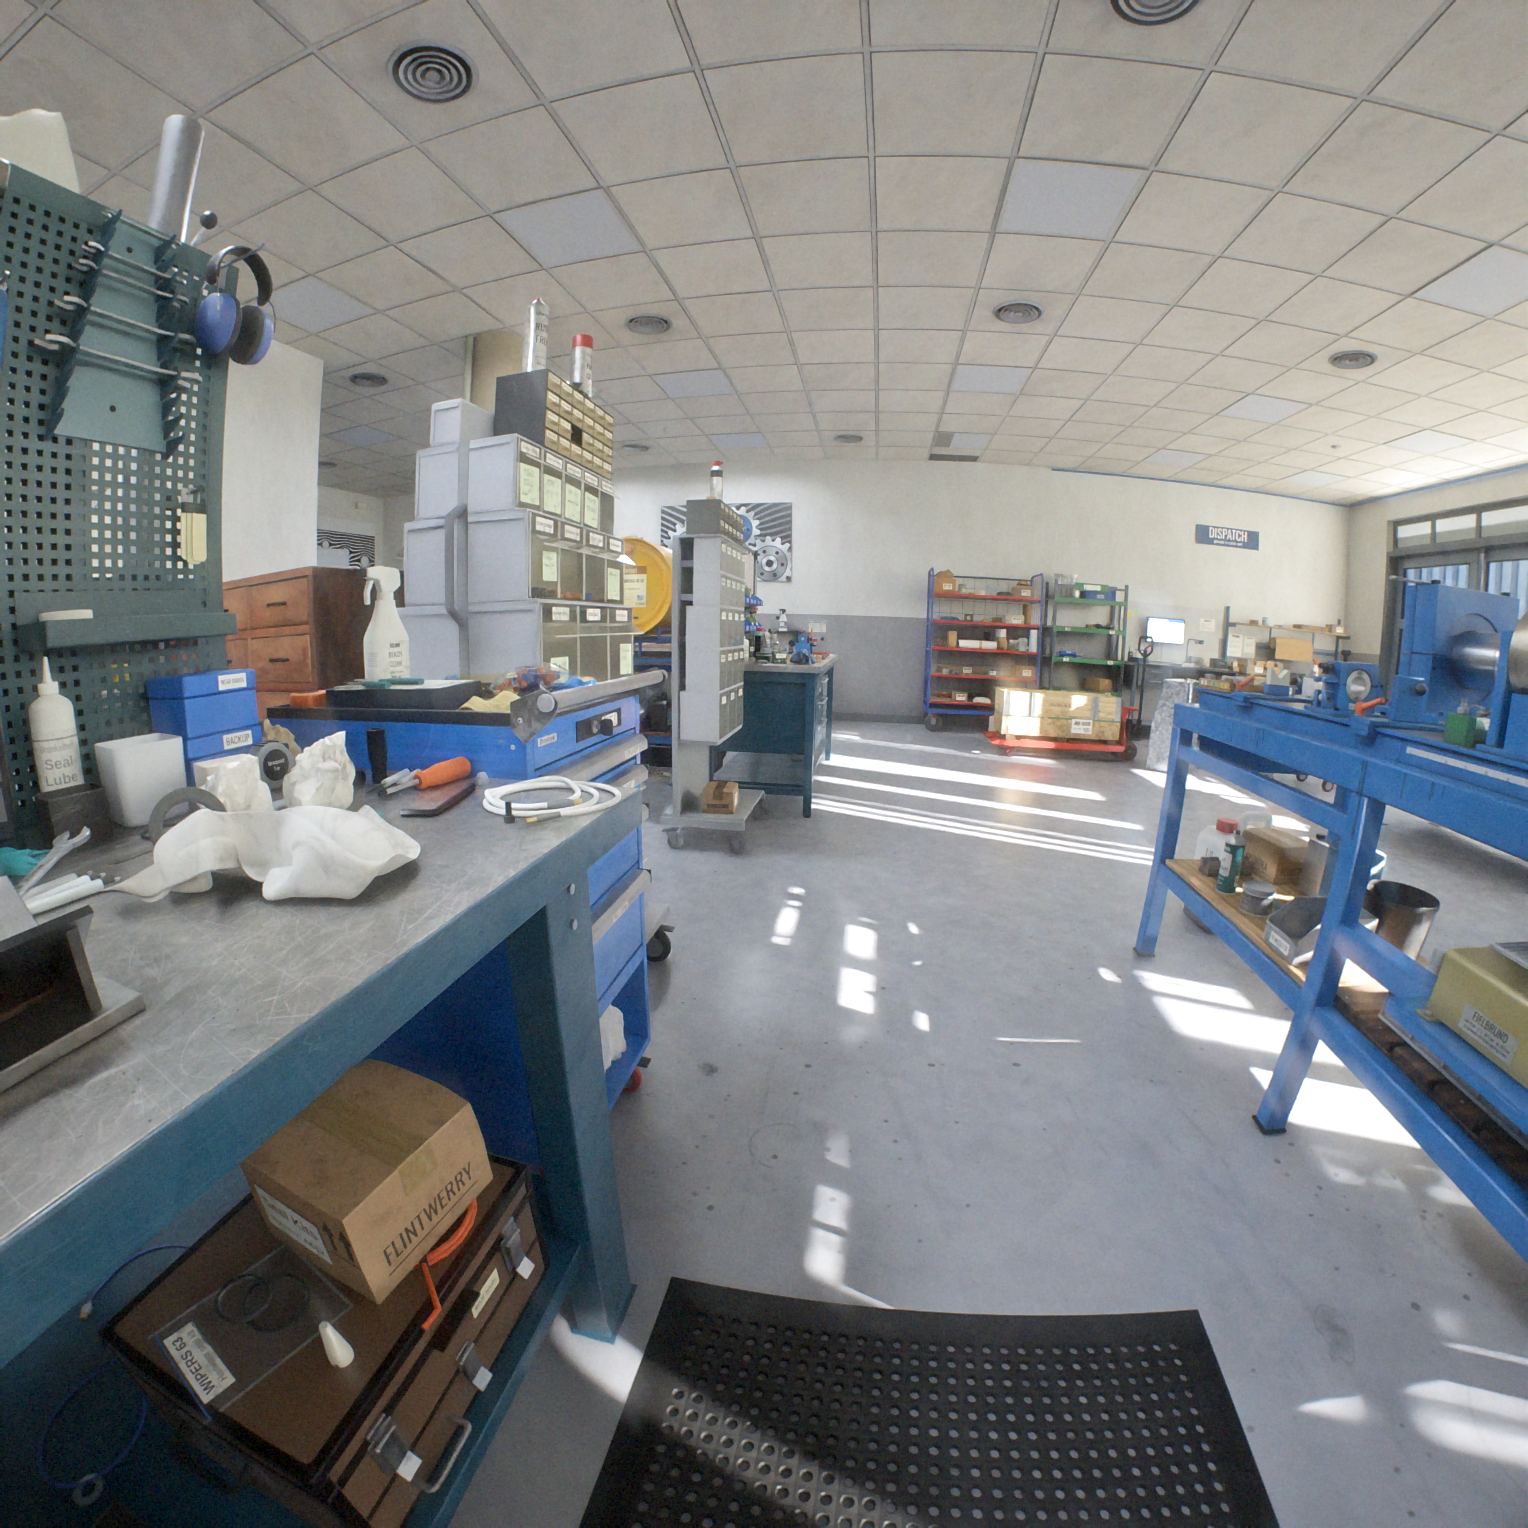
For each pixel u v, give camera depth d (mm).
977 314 3455
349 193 2069
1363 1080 895
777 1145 1320
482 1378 526
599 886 1188
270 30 1145
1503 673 707
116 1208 179
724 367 4606
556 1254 761
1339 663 1204
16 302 450
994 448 6397
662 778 3637
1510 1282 619
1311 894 1603
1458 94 995
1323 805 1159
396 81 1492
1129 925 2347
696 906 2617
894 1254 1014
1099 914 2466
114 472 642
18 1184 156
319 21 1167
